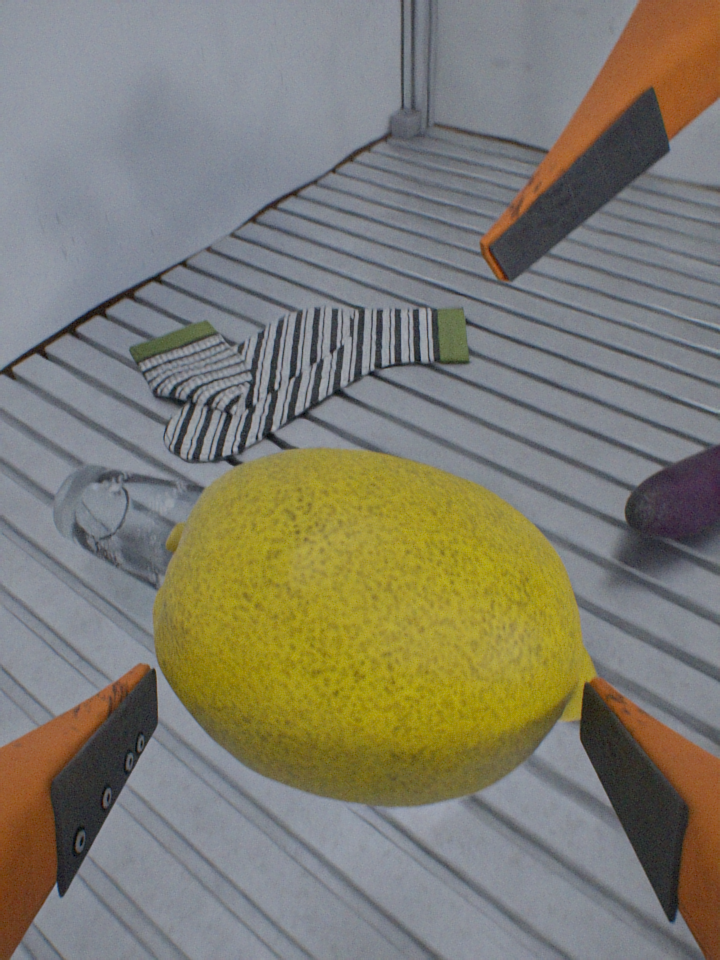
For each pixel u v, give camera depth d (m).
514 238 0.166
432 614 0.119
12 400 0.617
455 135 0.933
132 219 0.694
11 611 0.471
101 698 0.131
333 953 0.330
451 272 0.712
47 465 0.560
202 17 0.653
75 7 0.565
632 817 0.117
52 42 0.565
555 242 0.172
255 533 0.124
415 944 0.340
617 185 0.168
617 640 0.429
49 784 0.104
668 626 0.433
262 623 0.119
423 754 0.123
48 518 0.522
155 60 0.634
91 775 0.115
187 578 0.127
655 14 0.159
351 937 0.333
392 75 0.906
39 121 0.587
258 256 0.755
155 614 0.144
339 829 0.366
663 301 0.658
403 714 0.119
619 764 0.124
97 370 0.638
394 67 0.902
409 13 0.855
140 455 0.579
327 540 0.122
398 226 0.783
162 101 0.657
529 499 0.507
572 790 0.384
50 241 0.640
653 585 0.458
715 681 0.408
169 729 0.410
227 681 0.123
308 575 0.119
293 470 0.134
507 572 0.127
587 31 0.780
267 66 0.746
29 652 0.447
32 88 0.571
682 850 0.101
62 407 0.625
